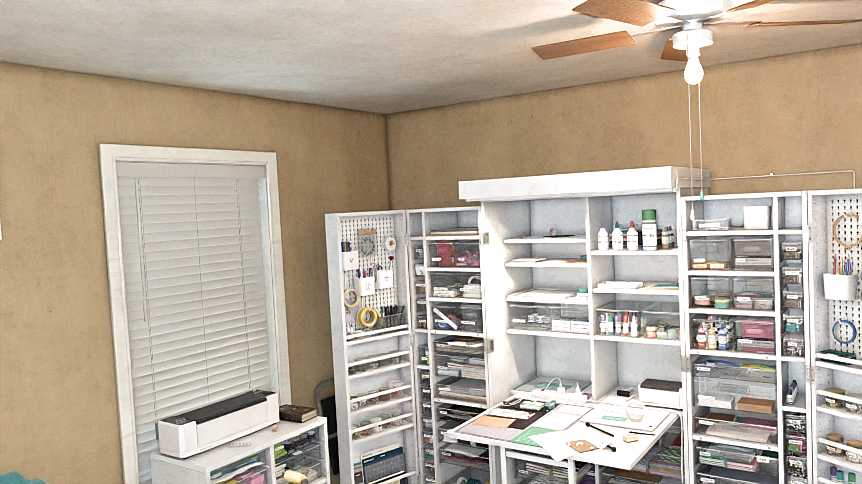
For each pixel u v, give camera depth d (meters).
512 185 3.224
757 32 2.729
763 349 2.872
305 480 1.772
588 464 3.828
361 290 3.668
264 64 2.868
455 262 3.847
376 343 3.842
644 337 3.351
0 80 2.595
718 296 3.047
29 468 2.666
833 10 2.446
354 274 3.719
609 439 2.880
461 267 3.685
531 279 3.997
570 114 3.834
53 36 2.284
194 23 2.213
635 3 1.931
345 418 3.608
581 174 3.026
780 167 3.256
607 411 3.256
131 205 3.078
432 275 3.817
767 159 3.286
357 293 3.670
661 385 3.304
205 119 3.369
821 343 2.733
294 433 3.265
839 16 2.537
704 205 3.259
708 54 3.116
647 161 3.610
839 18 2.567
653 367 3.645
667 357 3.599
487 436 3.017
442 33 2.499
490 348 3.577
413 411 3.873
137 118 3.065
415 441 3.884
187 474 2.916
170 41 2.422
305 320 3.926
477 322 3.656
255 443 3.114
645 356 3.665
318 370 4.010
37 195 2.703
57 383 2.759
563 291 3.792
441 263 3.765
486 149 4.154
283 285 3.765
